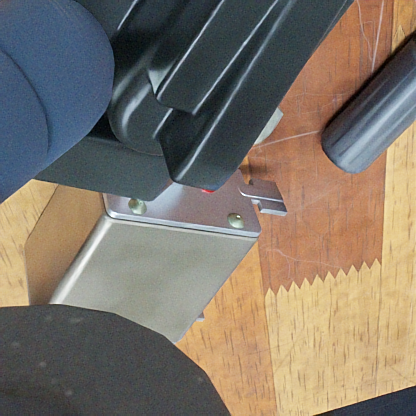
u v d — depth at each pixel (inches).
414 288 12.67
